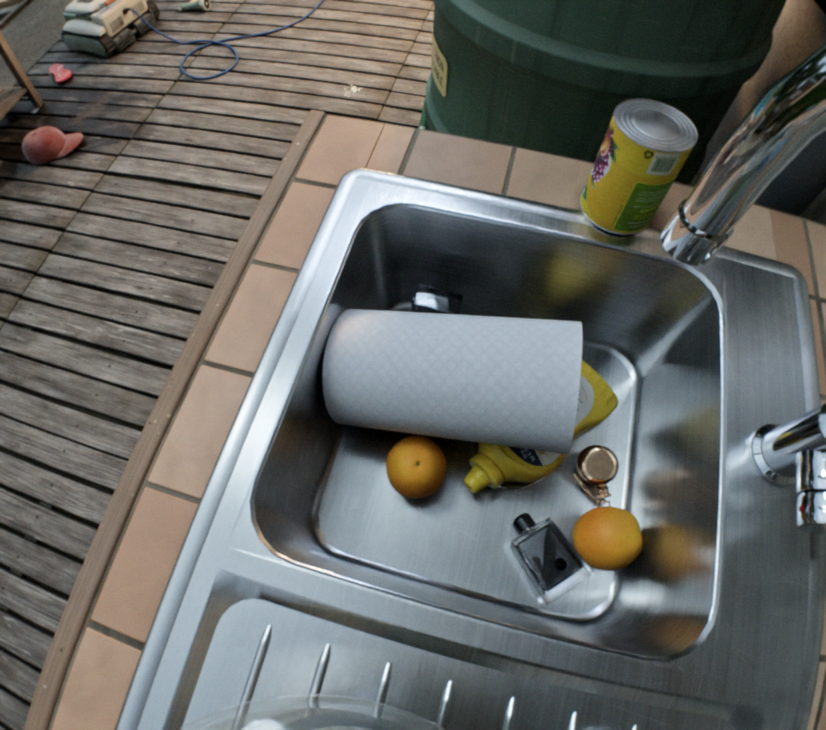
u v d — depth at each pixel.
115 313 1.498
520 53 0.589
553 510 0.514
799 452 0.322
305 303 0.436
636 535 0.441
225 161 1.769
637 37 0.519
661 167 0.387
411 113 1.860
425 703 0.311
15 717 1.011
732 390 0.395
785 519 0.348
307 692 0.314
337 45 2.074
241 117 1.885
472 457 0.506
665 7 0.480
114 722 0.300
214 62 2.049
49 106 1.980
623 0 0.485
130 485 0.371
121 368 1.416
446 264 0.546
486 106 0.706
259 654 0.322
